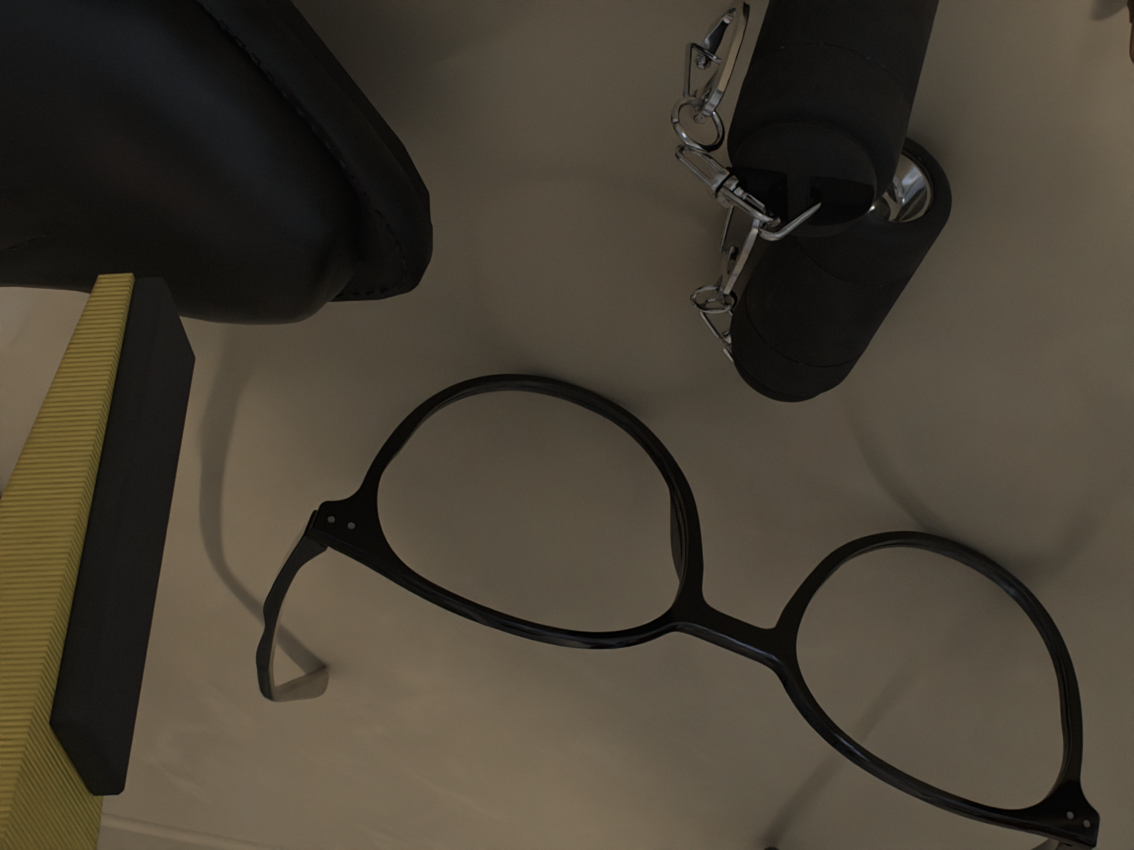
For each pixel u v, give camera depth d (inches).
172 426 5.32
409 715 19.11
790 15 10.00
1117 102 11.31
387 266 11.98
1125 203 11.87
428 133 12.95
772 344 12.48
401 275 12.02
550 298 13.89
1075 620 15.17
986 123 11.67
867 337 12.40
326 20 12.42
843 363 12.56
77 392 5.07
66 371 5.12
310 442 16.02
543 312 14.03
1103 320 12.66
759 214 9.60
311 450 16.10
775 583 15.83
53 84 10.93
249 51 11.30
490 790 19.87
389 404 15.34
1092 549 14.46
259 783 21.15
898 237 11.47
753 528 15.34
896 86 9.83
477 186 13.22
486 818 20.38
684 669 17.17
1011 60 11.28
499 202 13.28
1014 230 12.26
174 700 20.17
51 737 4.58
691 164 9.77
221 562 17.83
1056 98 11.40
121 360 5.16
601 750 18.65
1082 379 13.12
